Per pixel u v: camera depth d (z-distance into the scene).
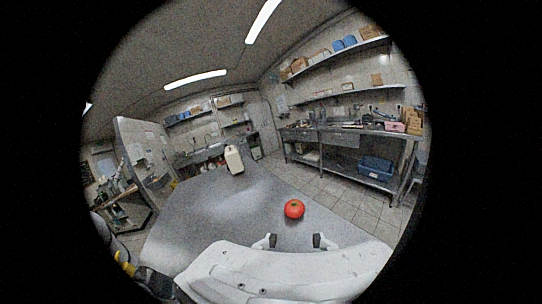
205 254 0.064
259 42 1.130
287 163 2.362
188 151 2.675
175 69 1.075
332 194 1.068
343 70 0.848
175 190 0.555
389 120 0.490
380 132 0.468
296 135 1.668
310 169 1.817
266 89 2.839
